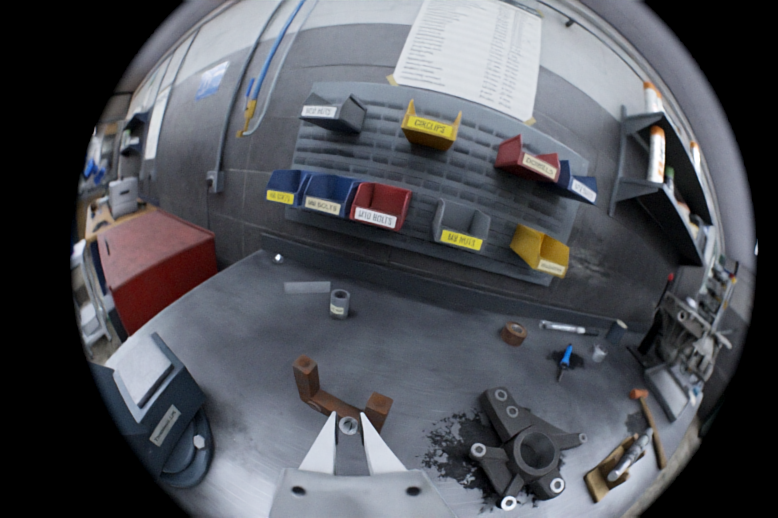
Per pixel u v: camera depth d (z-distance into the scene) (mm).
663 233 509
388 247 622
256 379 232
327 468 67
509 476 150
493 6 296
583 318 655
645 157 415
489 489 147
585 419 251
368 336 425
